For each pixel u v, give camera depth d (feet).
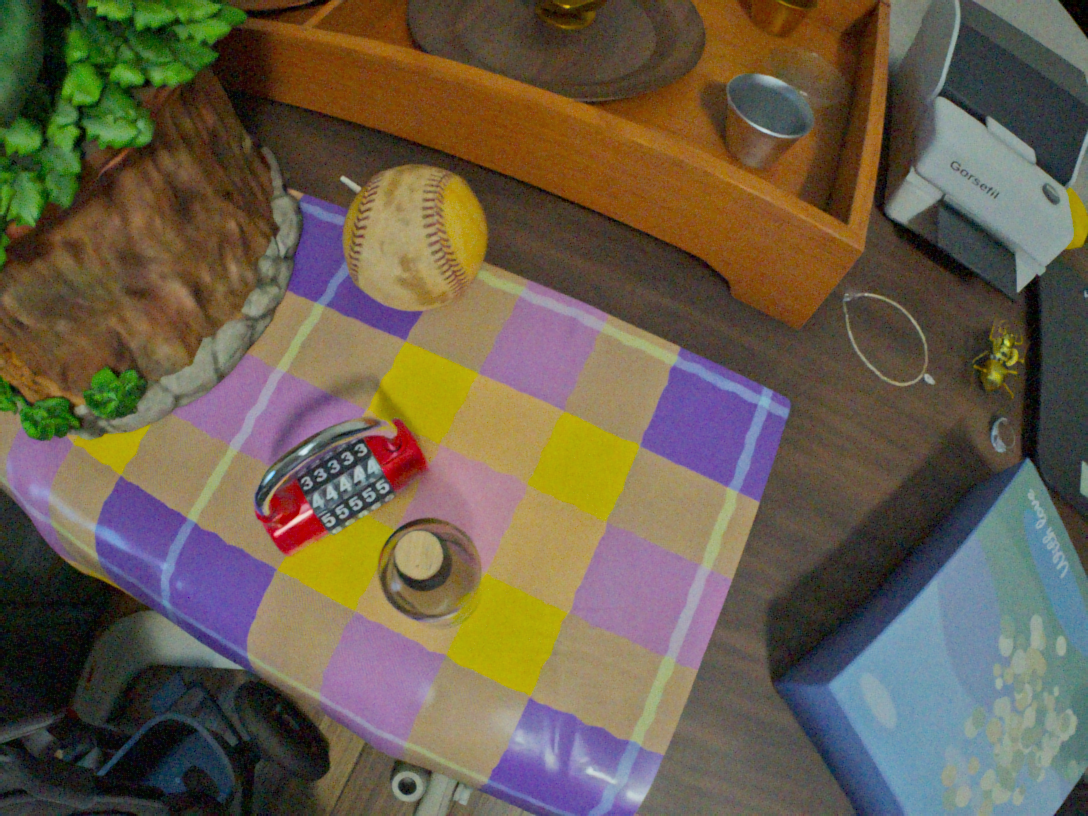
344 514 0.966
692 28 1.228
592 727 0.954
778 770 0.952
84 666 3.689
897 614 0.829
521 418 1.103
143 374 0.999
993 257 1.091
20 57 0.414
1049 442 1.073
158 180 0.780
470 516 1.054
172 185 0.818
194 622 1.034
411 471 0.992
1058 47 1.359
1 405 0.993
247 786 3.276
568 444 1.097
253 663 1.039
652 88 1.148
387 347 1.140
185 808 2.274
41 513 1.061
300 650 0.980
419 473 1.005
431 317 1.159
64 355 0.876
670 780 0.947
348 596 1.008
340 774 3.758
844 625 0.979
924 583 0.850
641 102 1.217
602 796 0.931
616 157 1.014
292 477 1.066
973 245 1.095
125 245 0.794
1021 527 0.867
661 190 1.036
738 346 1.168
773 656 1.008
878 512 1.084
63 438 1.067
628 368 1.143
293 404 1.103
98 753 3.539
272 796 3.688
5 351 0.817
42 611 3.260
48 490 1.037
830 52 1.332
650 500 1.075
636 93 1.135
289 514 0.917
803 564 1.054
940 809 0.735
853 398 1.148
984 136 0.994
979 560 0.849
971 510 0.956
